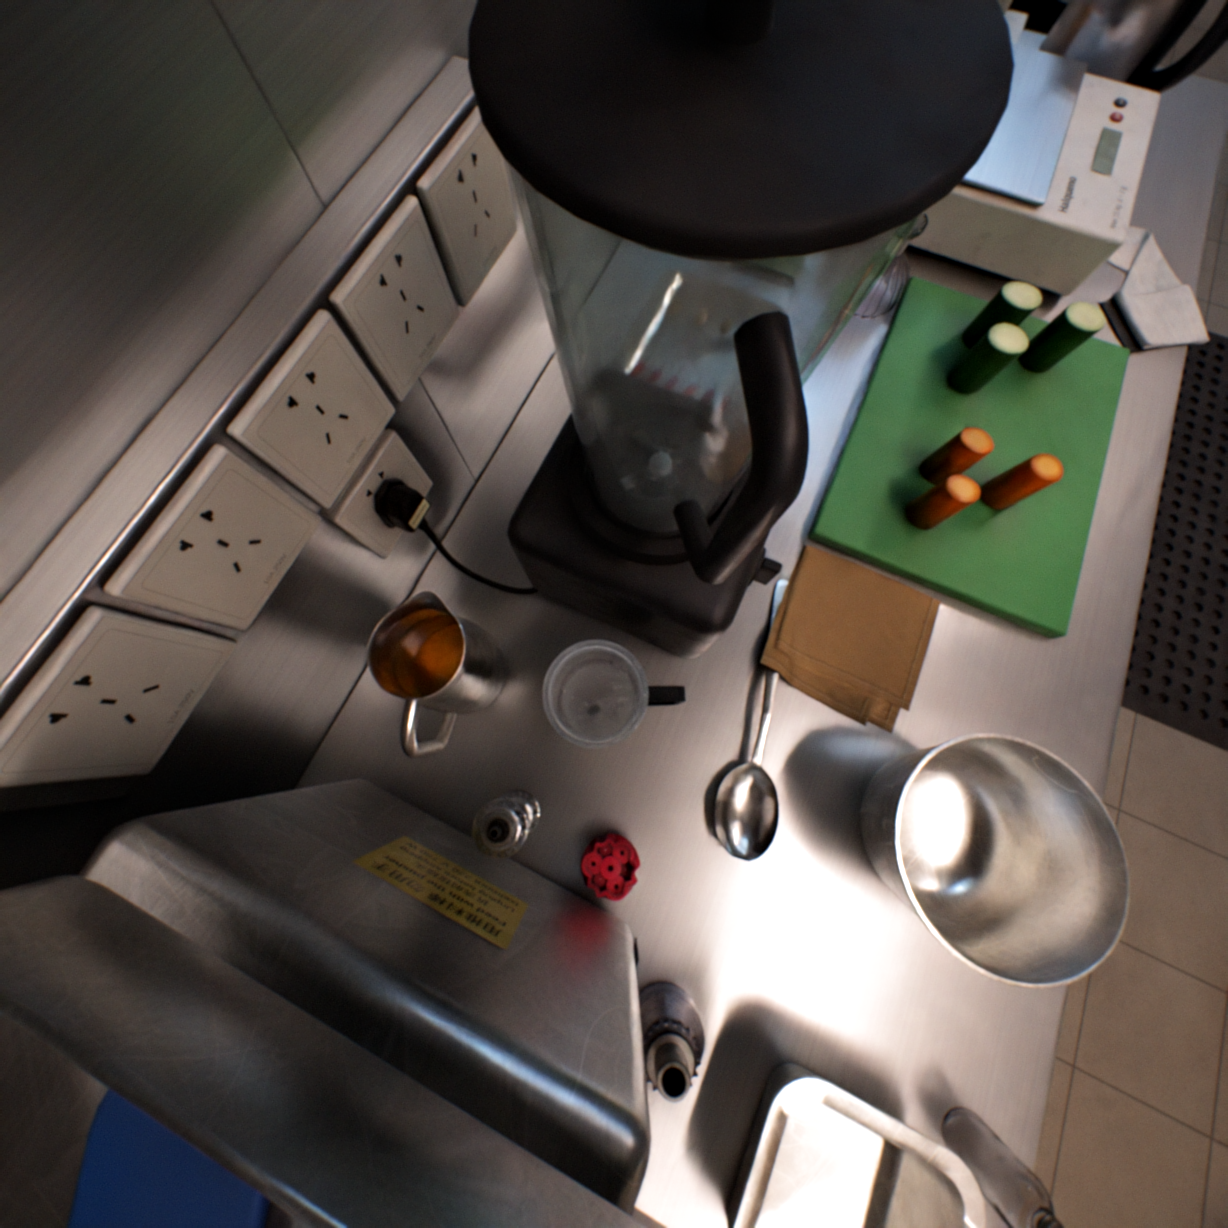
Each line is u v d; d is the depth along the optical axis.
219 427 0.244
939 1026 0.434
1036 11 2.122
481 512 0.573
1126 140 0.609
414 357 0.339
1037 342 0.572
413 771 0.496
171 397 0.244
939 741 0.499
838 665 0.517
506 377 0.547
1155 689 1.329
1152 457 0.585
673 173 0.123
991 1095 0.420
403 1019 0.214
